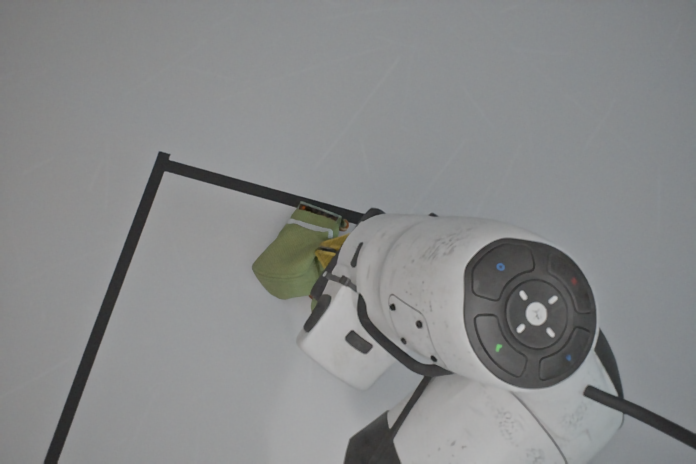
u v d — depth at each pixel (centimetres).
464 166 72.6
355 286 36.6
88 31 76.4
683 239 70.7
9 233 70.8
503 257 26.1
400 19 76.8
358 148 73.1
